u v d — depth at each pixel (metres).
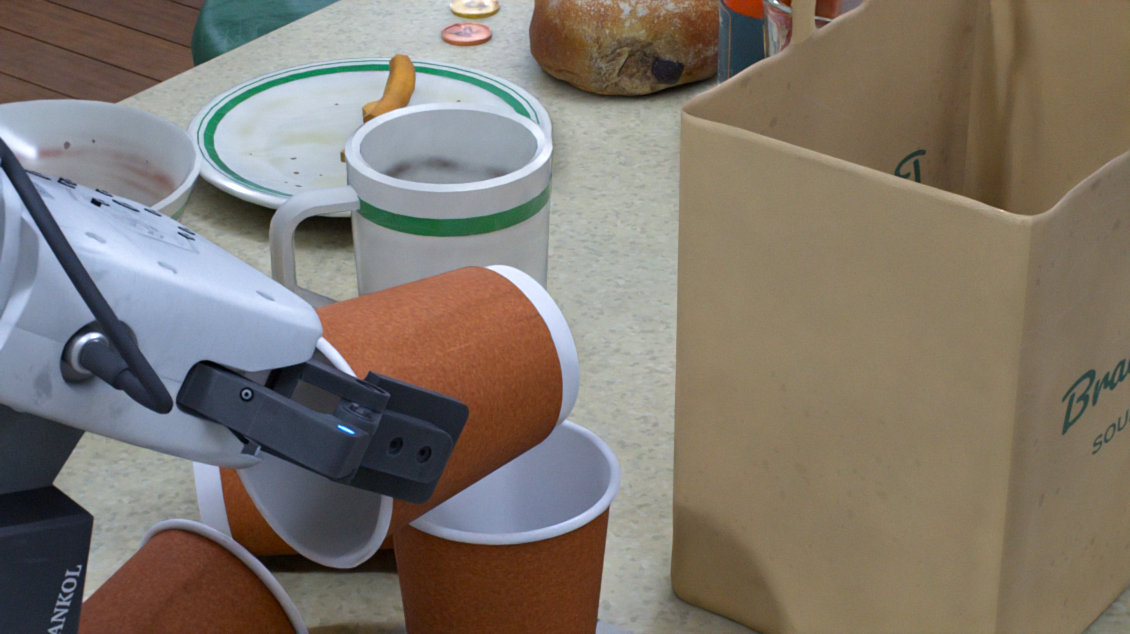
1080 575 0.937
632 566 0.994
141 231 0.710
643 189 1.270
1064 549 0.916
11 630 0.707
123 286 0.671
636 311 1.165
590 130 1.327
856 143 0.993
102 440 1.073
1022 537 0.880
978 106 1.058
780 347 0.898
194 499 1.035
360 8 1.466
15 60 3.717
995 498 0.866
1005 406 0.849
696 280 0.907
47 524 0.703
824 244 0.869
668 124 1.333
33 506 0.709
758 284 0.893
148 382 0.642
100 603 0.859
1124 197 0.867
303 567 0.994
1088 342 0.879
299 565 0.995
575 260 1.207
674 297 1.176
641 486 1.042
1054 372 0.864
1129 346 0.910
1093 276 0.866
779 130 0.944
